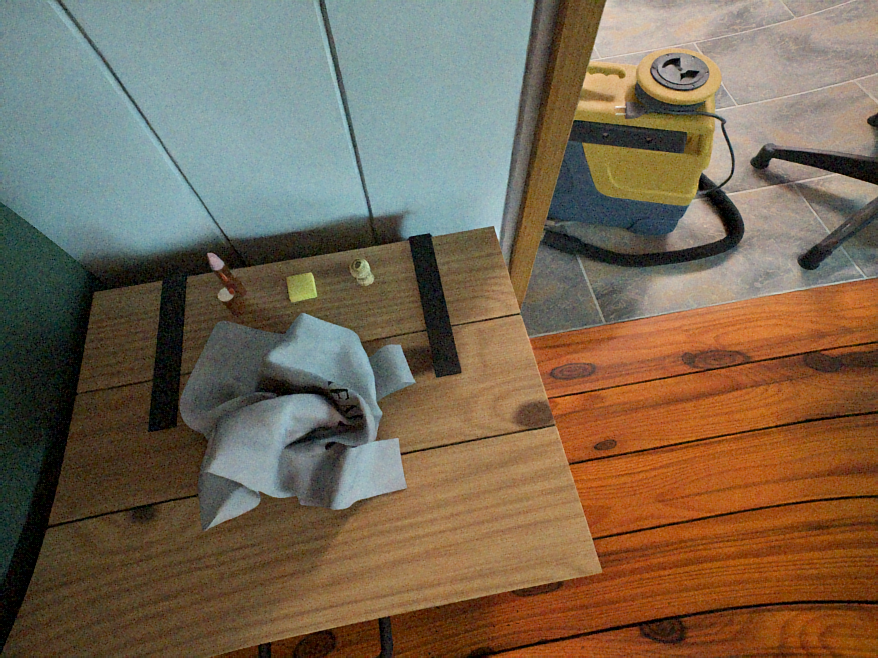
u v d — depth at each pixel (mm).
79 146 528
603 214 1233
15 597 498
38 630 464
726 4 1684
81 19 428
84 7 421
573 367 1104
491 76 539
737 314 1148
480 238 646
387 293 612
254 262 749
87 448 536
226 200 629
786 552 921
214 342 565
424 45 495
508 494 495
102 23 432
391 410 540
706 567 912
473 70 529
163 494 510
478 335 579
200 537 489
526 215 736
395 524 486
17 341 532
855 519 946
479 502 492
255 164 587
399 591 459
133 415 551
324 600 459
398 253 640
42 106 487
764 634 869
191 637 451
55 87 473
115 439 540
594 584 906
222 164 579
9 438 505
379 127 571
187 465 523
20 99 480
